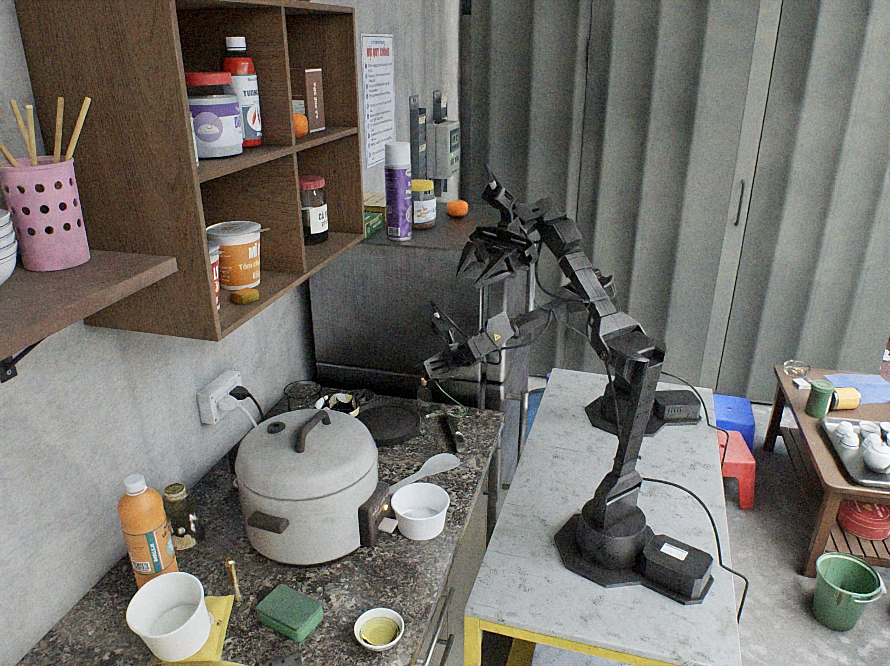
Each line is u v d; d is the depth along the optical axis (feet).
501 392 5.709
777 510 8.634
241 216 4.168
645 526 4.079
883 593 6.558
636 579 3.972
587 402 6.012
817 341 10.494
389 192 5.351
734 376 11.094
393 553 4.080
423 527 4.127
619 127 10.038
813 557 7.396
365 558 4.039
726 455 8.639
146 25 2.775
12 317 2.367
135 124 2.979
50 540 3.458
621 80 9.768
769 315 10.540
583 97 10.005
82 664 3.300
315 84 4.432
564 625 3.693
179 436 4.486
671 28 9.317
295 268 4.212
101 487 3.801
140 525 3.489
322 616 3.590
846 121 9.145
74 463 3.579
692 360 11.182
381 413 5.530
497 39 10.001
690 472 5.019
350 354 5.961
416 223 5.816
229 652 3.391
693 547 4.012
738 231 10.172
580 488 4.849
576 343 11.625
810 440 7.692
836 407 8.228
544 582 3.996
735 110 9.514
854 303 10.075
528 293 5.402
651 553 3.970
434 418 5.557
